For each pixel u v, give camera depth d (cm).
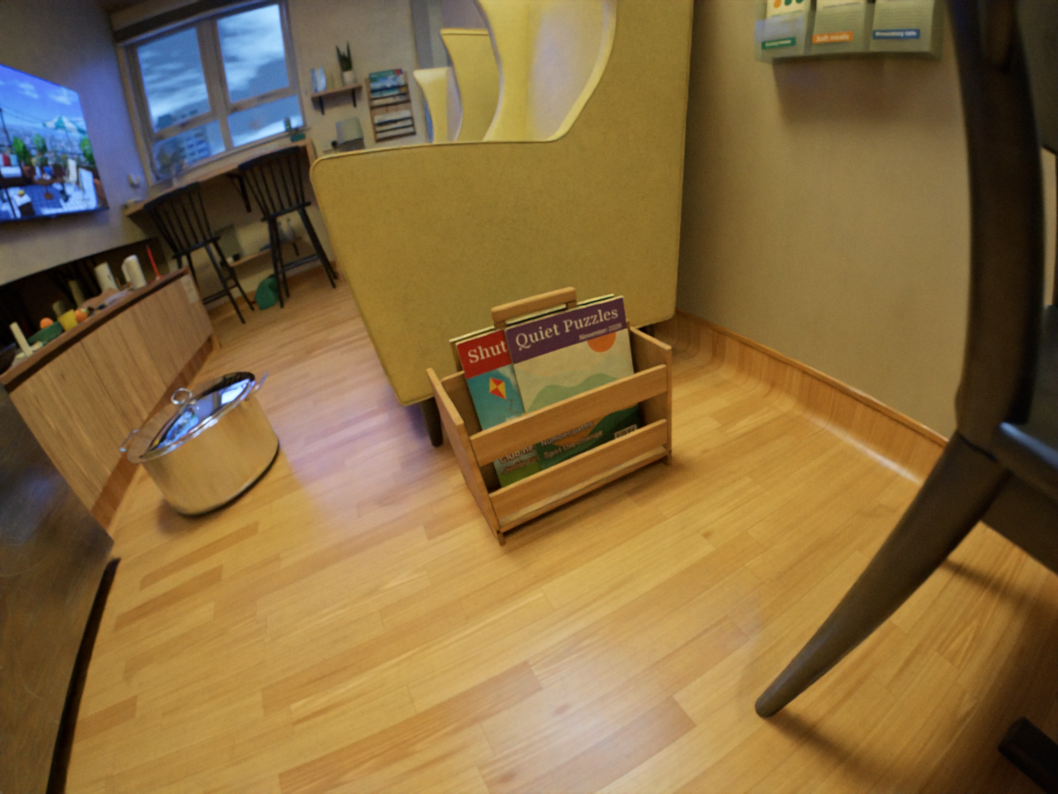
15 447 37.3
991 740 38.2
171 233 201.4
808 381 93.2
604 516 75.4
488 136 110.9
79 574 48.5
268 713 45.0
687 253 109.5
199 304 167.4
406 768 42.0
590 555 68.7
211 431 72.7
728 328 108.9
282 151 184.2
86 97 87.3
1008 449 16.4
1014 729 35.0
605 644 56.3
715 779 41.3
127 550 68.1
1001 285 14.3
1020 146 11.1
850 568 63.0
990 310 15.2
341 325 178.7
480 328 82.3
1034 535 17.1
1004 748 34.5
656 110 76.1
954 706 43.1
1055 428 16.2
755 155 78.0
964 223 51.3
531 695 50.6
